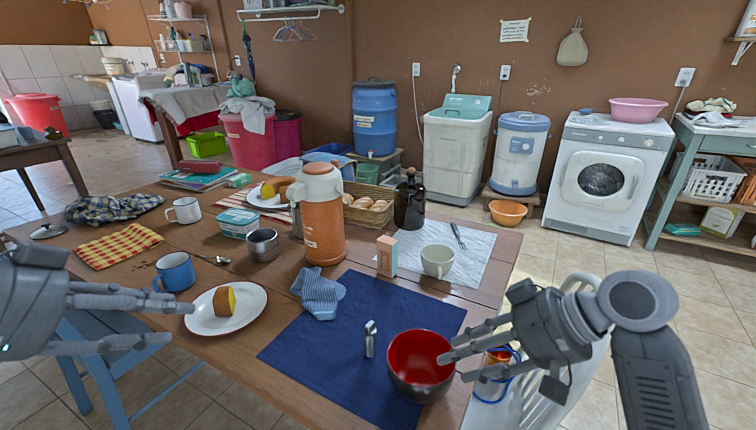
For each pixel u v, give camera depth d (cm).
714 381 150.1
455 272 94.7
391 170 353.7
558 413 61.9
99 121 577.8
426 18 305.3
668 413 35.2
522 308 46.0
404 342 65.6
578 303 42.5
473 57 299.1
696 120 208.1
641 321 37.0
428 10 301.8
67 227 117.3
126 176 379.5
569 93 274.7
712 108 216.5
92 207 120.0
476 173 298.9
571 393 59.6
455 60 307.5
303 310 81.5
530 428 77.9
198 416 135.8
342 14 343.0
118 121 586.6
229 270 96.0
